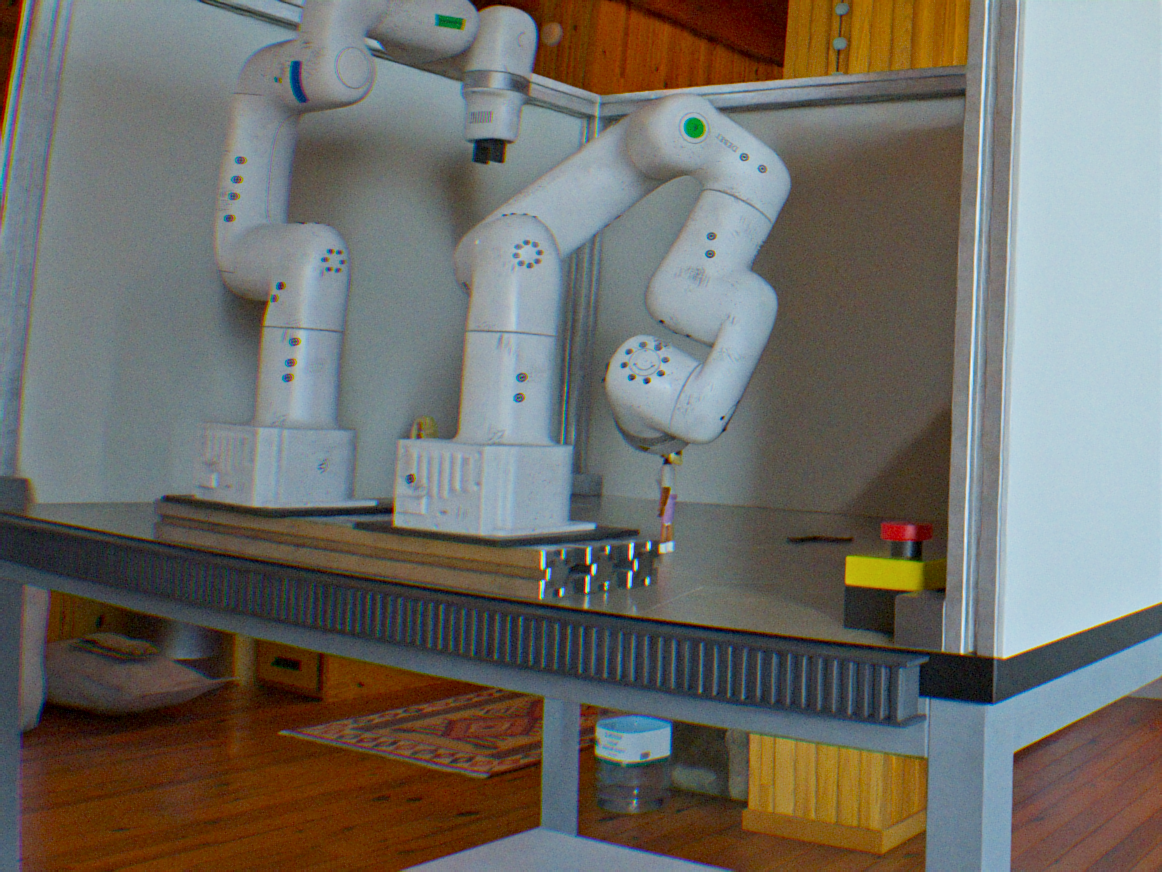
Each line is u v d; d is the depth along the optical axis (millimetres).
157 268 1632
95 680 3346
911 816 3039
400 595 1058
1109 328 1106
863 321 2197
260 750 3287
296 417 1260
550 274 1198
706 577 1269
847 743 943
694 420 1243
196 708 3640
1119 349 1126
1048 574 975
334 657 3944
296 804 2876
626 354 1245
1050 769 3707
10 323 1413
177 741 3266
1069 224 1033
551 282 1199
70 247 1516
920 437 2131
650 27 5576
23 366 1451
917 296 2169
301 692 3944
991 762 913
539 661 999
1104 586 1079
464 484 1100
